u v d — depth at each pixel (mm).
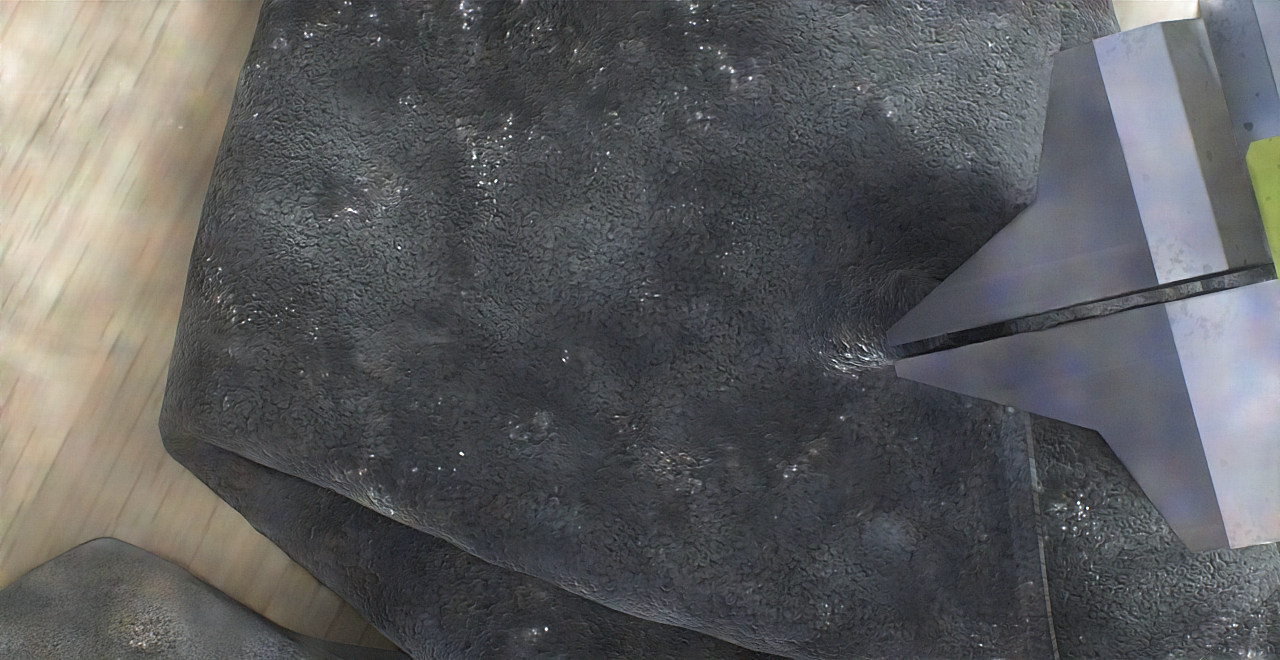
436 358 560
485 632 554
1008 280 517
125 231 591
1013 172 552
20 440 587
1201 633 556
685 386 557
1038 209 508
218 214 574
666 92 556
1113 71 490
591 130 559
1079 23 569
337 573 570
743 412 555
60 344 588
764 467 549
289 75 577
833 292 551
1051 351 512
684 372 558
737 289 558
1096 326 503
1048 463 561
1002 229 516
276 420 557
